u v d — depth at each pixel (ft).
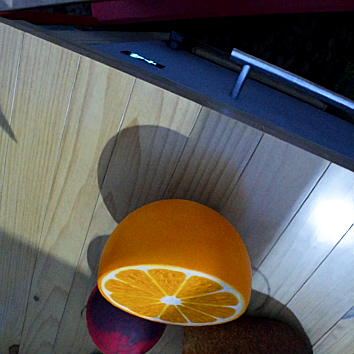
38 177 0.861
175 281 0.574
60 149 0.809
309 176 0.706
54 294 1.053
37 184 0.871
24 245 0.984
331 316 0.858
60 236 0.935
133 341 0.756
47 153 0.822
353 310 0.835
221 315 0.665
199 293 0.598
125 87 0.707
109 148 0.779
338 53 3.122
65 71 0.719
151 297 0.646
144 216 0.614
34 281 1.047
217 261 0.550
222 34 3.274
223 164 0.736
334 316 0.856
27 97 0.766
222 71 1.562
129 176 0.800
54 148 0.811
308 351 0.831
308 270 0.809
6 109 0.792
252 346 0.792
